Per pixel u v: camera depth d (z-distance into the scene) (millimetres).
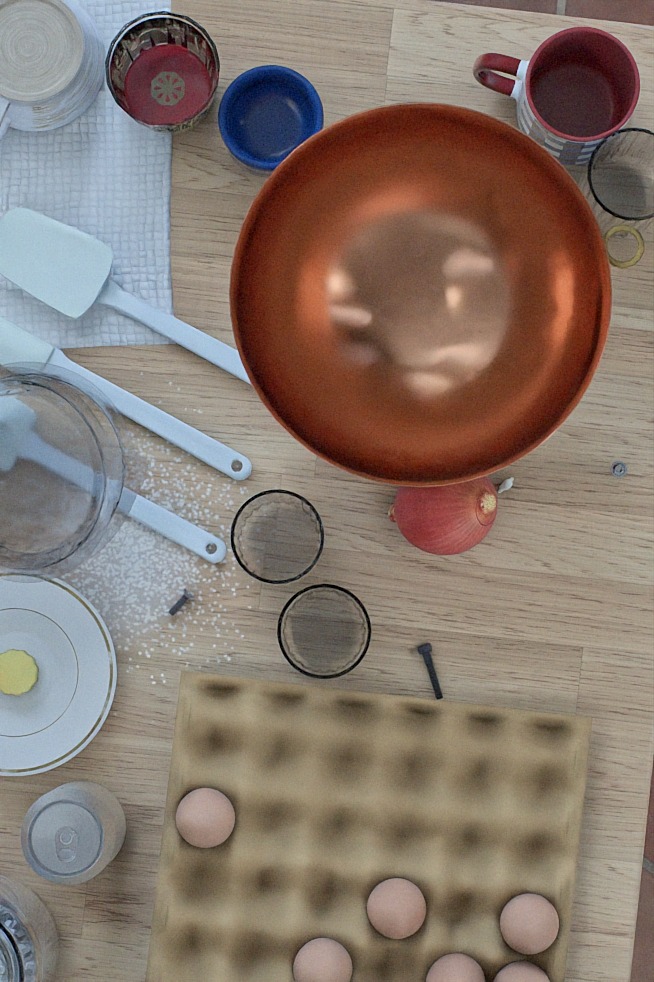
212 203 2046
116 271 2042
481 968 1986
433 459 1970
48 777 2022
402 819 2006
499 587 2031
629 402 2039
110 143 2048
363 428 1991
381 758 1999
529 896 1981
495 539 2033
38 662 2019
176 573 2030
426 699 2004
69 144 2048
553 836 1999
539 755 2002
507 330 2016
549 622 2030
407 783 2014
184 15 2054
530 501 2035
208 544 2032
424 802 1996
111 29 2053
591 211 1908
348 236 2016
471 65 2053
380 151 1976
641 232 2046
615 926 2017
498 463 1923
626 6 2967
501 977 1974
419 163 1990
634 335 2042
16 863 2019
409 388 2021
